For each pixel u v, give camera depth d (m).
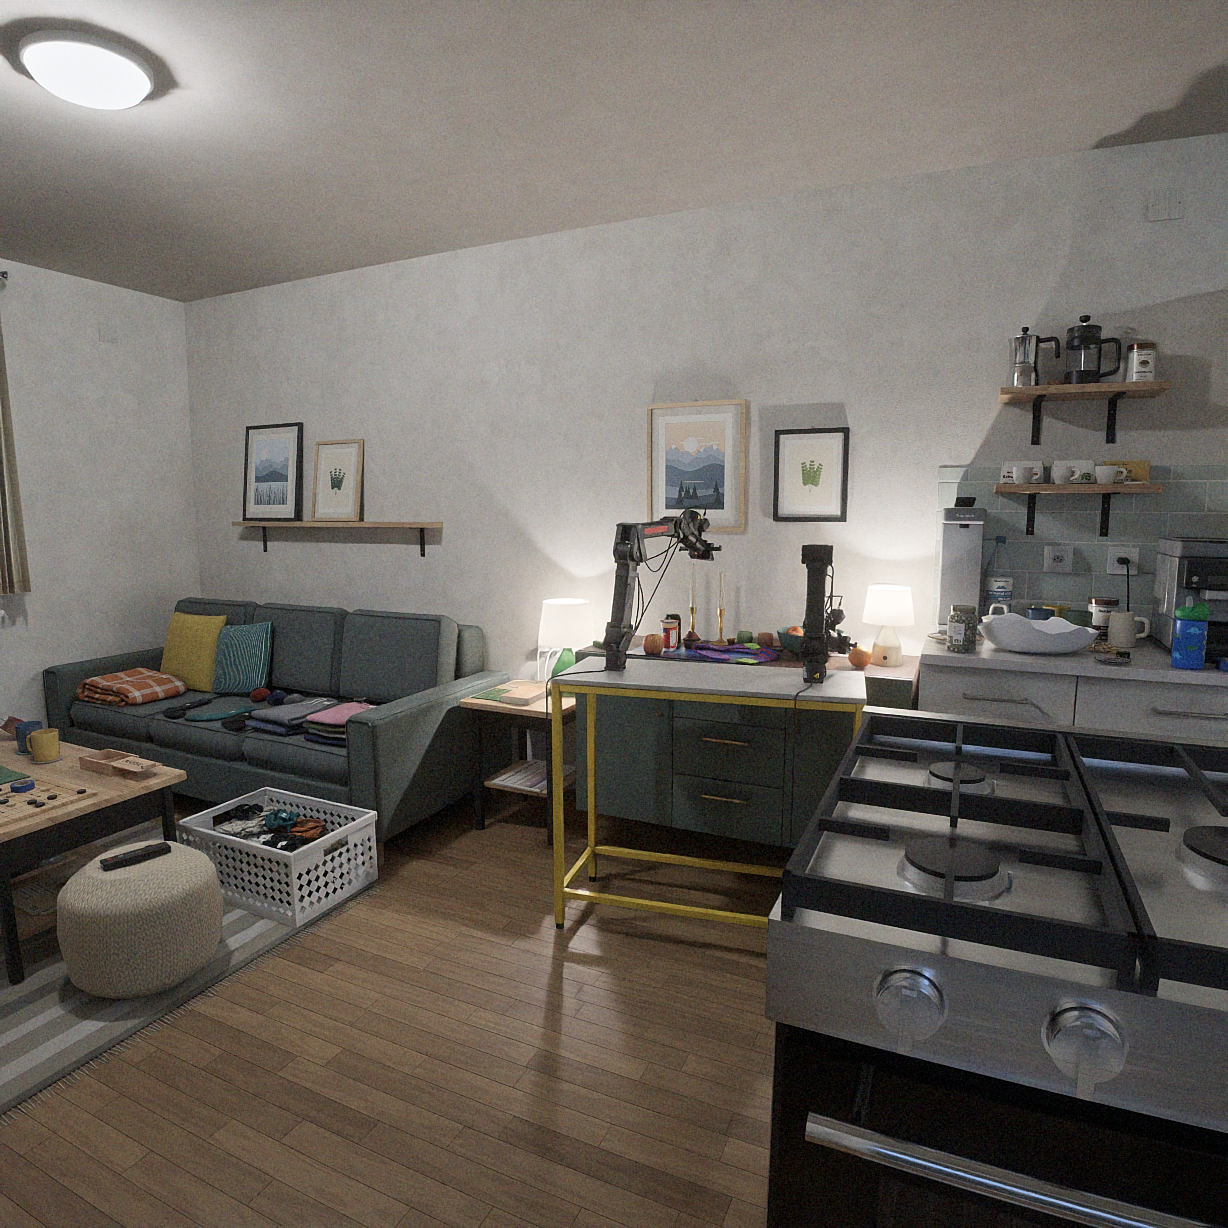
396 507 3.647
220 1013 1.947
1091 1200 0.569
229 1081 1.707
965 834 0.905
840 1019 0.706
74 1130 1.545
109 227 2.968
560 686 2.270
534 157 2.445
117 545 3.863
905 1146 0.629
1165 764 1.098
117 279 3.654
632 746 2.792
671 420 3.002
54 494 3.566
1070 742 1.116
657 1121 1.609
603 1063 1.787
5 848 1.994
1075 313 2.403
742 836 2.653
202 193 2.673
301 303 3.752
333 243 3.230
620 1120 1.612
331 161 2.450
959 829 0.920
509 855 2.891
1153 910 0.722
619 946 2.284
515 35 1.789
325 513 3.757
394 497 3.645
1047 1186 0.583
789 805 2.568
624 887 2.645
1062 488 2.309
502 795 3.502
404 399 3.554
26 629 3.485
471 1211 1.388
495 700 3.027
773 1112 0.800
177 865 2.047
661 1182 1.455
